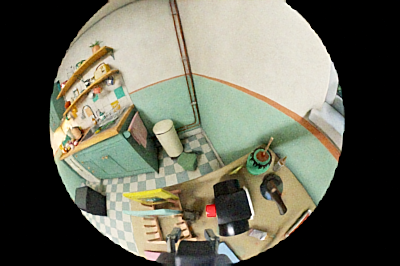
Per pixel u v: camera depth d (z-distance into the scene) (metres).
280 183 0.184
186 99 1.350
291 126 0.202
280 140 0.258
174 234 0.058
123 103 1.045
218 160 1.225
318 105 0.094
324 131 0.073
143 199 0.162
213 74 0.620
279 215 0.100
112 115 0.761
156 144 1.583
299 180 0.154
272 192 0.175
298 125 0.174
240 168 0.262
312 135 0.124
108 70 0.673
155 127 1.143
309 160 0.128
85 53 0.405
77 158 0.540
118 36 0.562
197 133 1.746
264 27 0.142
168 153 1.333
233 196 0.162
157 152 1.504
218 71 0.542
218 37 0.376
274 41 0.147
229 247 0.073
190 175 1.109
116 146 0.730
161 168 1.244
